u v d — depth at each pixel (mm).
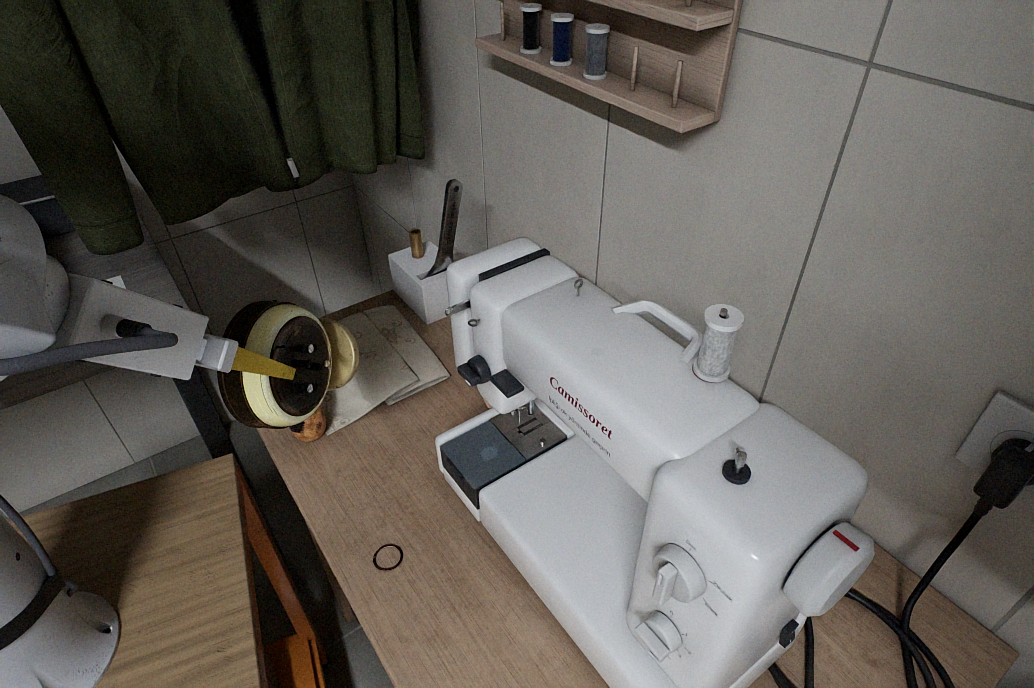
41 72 765
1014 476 506
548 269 590
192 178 944
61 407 1554
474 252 1257
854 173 564
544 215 999
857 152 555
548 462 699
